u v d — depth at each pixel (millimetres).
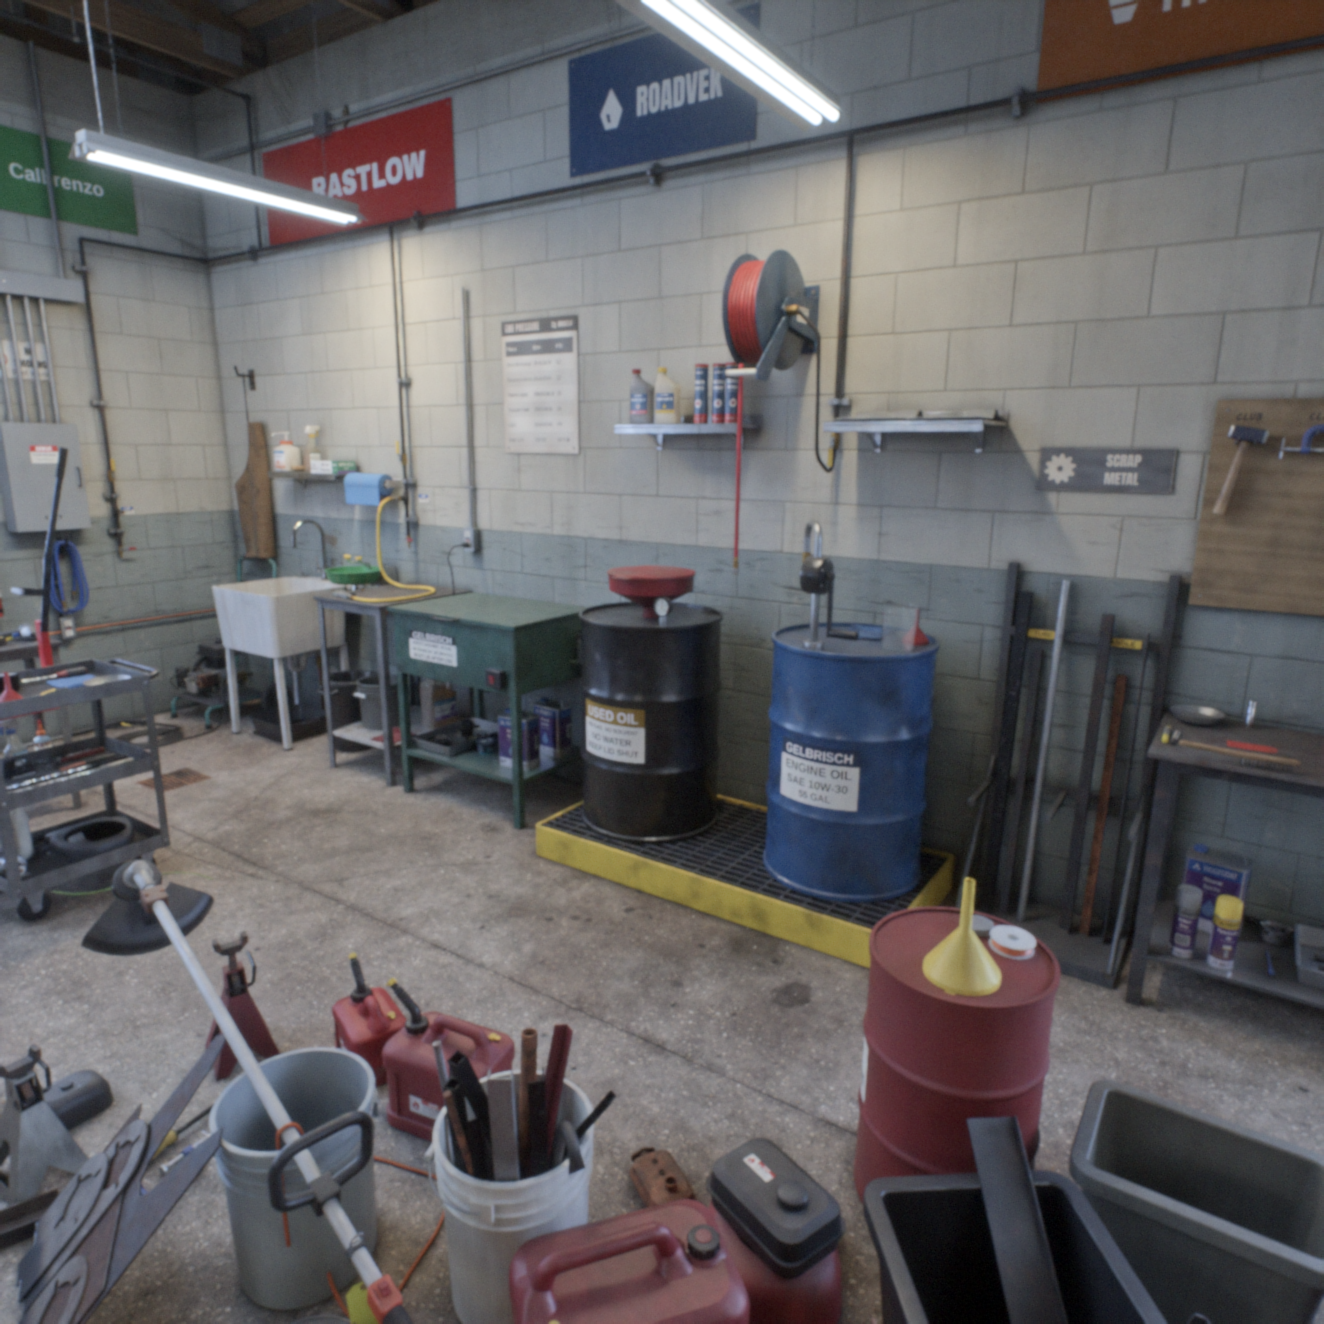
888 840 2983
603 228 3772
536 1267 1474
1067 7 2701
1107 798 2972
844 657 2826
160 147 5076
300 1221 1662
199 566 5588
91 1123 2175
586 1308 1404
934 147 2987
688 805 3460
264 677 5871
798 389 3415
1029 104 2809
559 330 3993
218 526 5655
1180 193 2633
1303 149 2460
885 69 3028
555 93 3782
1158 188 2661
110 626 5166
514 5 3814
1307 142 2452
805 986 2757
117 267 4976
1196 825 2921
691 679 3347
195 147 5231
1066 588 2971
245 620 4799
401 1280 1772
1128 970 2858
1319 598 2608
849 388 3303
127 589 5250
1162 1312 1678
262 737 5074
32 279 4566
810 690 2914
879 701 2856
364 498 4758
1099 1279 1498
